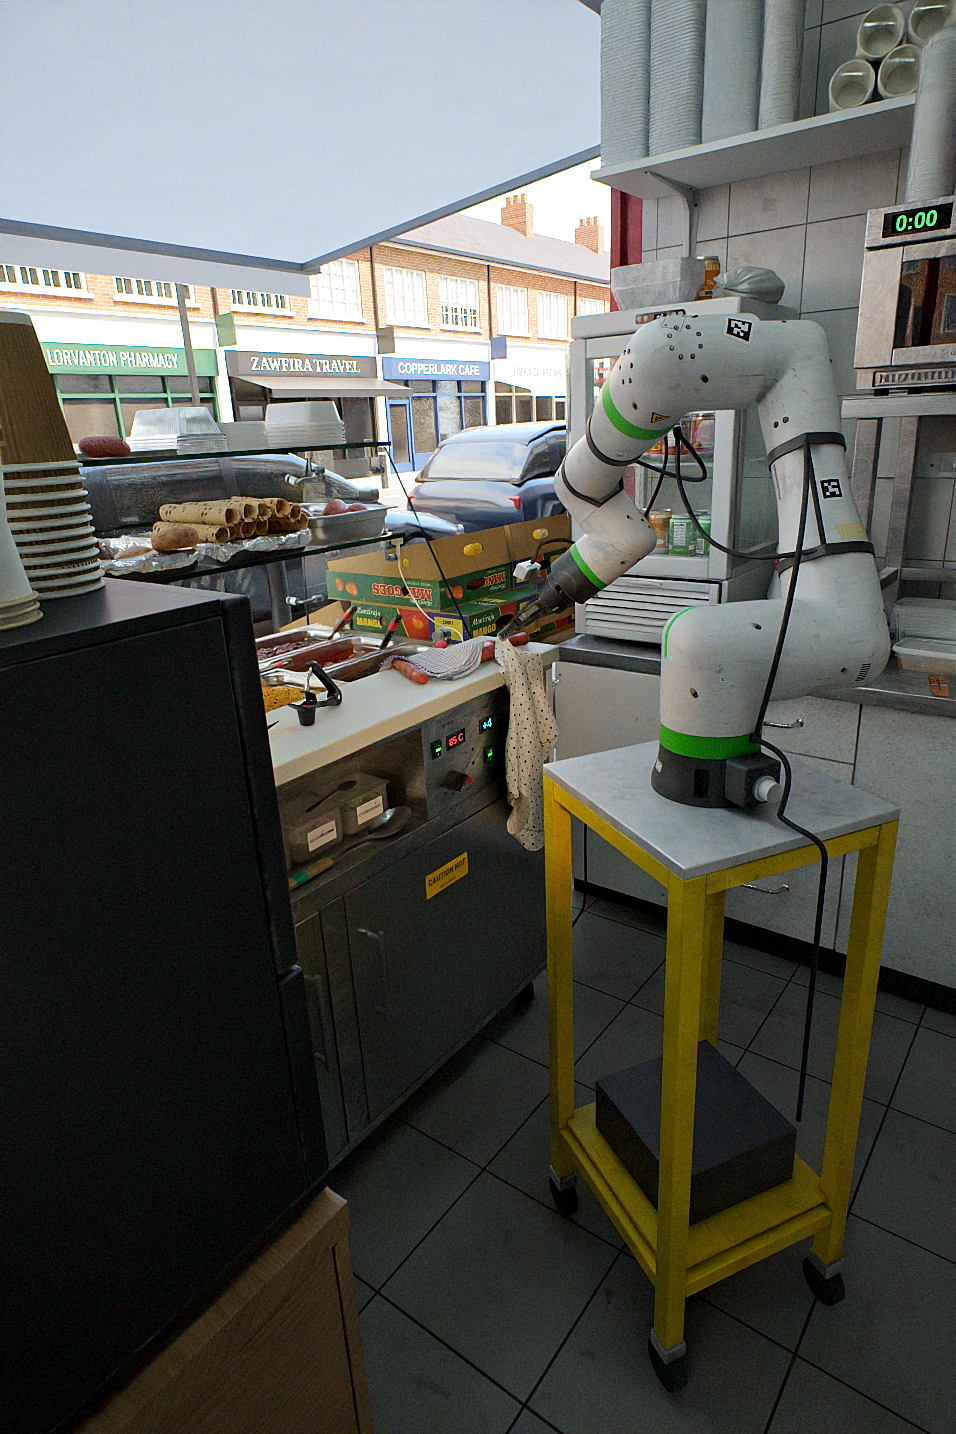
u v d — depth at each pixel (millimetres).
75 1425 642
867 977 1154
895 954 1987
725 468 1934
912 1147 1645
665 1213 1148
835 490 1117
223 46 2505
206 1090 692
